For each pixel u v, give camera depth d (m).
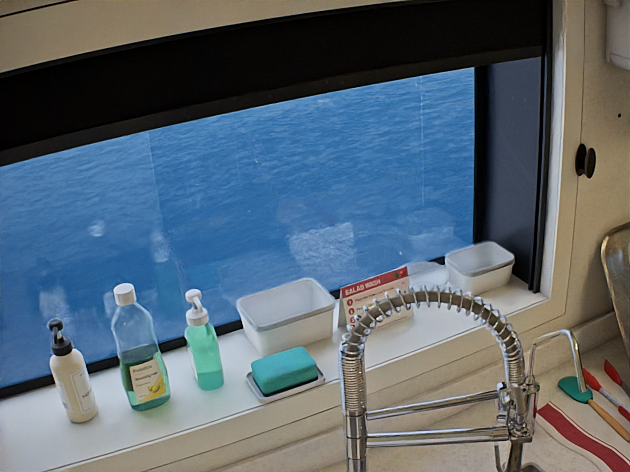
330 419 1.268
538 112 1.291
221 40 0.973
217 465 1.195
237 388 1.239
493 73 1.410
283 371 1.211
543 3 1.192
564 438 1.288
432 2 1.095
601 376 1.444
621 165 1.373
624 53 1.193
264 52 1.008
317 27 1.028
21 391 1.244
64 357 1.119
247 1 0.923
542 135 1.310
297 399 1.215
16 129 0.891
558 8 1.179
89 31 0.846
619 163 1.368
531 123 1.341
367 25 1.062
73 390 1.133
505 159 1.449
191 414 1.180
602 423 1.310
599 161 1.337
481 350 1.379
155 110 0.970
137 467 1.123
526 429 1.052
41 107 0.896
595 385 1.391
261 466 1.220
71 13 0.827
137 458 1.116
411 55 1.115
